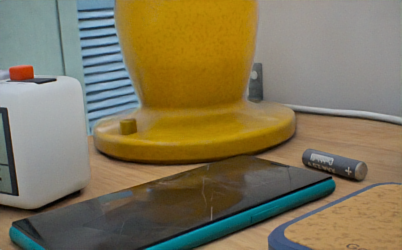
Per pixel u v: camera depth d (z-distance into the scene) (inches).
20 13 63.75
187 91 15.89
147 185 12.33
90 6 80.37
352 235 9.07
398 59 18.89
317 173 12.36
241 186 11.86
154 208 10.95
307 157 13.94
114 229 10.08
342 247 8.68
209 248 10.01
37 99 11.84
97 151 17.01
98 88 82.74
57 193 12.48
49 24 66.27
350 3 19.76
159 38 15.41
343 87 20.58
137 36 15.73
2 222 11.89
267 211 10.91
